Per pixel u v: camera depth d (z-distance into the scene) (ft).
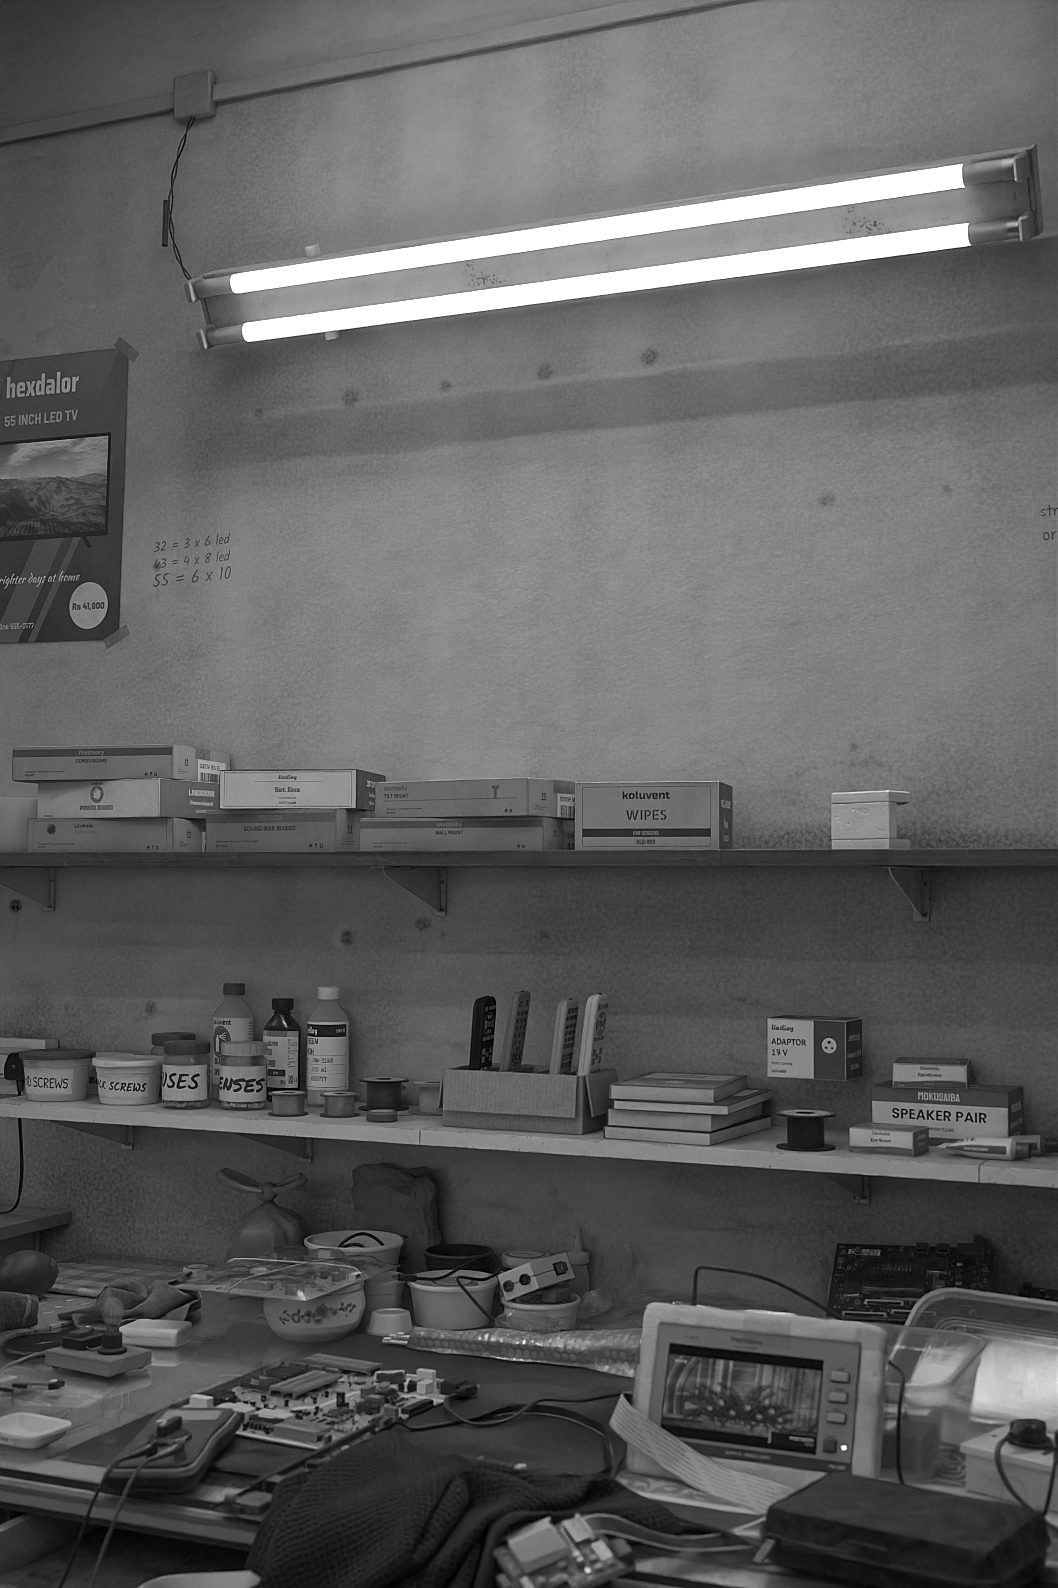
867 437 8.302
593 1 8.959
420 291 8.960
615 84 8.889
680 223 8.247
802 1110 7.677
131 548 9.887
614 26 8.907
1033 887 7.909
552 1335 7.502
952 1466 6.126
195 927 9.601
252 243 9.677
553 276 8.687
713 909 8.478
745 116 8.614
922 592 8.166
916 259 8.254
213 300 9.387
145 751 8.964
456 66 9.244
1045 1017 7.861
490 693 8.989
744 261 8.215
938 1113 7.670
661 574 8.664
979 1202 7.931
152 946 9.702
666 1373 6.099
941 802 8.085
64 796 9.171
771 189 8.163
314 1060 8.938
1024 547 7.998
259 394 9.612
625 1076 8.608
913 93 8.299
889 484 8.250
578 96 8.965
